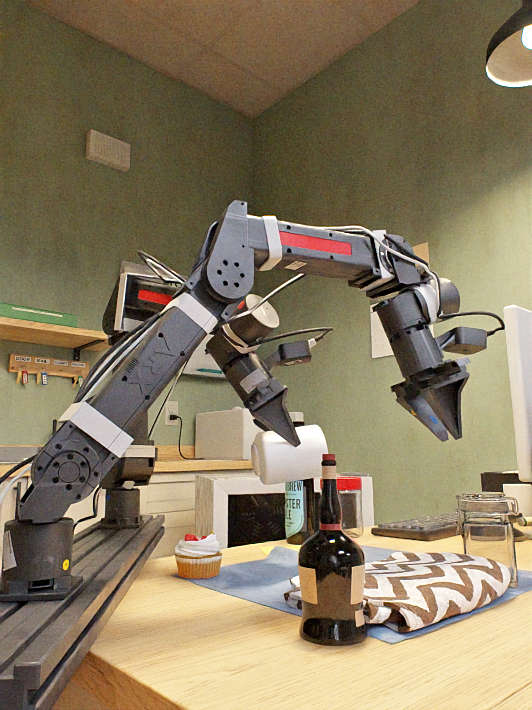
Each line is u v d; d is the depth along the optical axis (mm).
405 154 2367
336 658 446
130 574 695
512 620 541
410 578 580
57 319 2010
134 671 423
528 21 1406
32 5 2406
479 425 1979
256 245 644
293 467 754
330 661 439
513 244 1960
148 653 461
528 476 908
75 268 2371
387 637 490
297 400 2693
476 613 566
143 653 461
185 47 2669
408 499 2164
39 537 490
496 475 1510
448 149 2208
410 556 702
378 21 2520
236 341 788
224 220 613
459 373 691
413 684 394
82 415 527
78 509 1840
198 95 2985
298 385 2700
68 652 418
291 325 2787
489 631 509
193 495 2146
